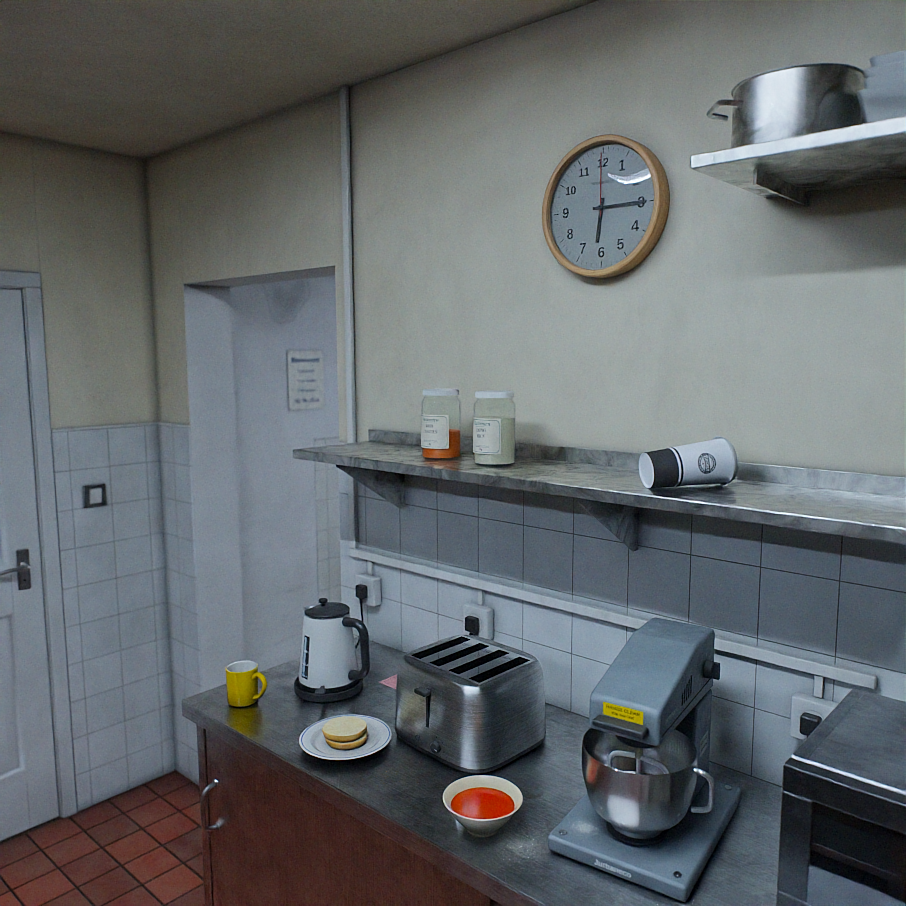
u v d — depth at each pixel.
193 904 2.548
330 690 1.997
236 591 3.250
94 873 2.702
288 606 3.765
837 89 1.202
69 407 2.929
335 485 3.922
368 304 2.290
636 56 1.660
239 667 2.021
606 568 1.824
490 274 1.977
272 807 1.834
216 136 2.726
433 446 1.890
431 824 1.472
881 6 1.351
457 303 2.060
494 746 1.644
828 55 1.414
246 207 2.648
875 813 1.090
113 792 3.171
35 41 1.918
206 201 2.806
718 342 1.600
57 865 2.748
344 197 2.282
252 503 3.567
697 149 1.591
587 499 1.508
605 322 1.771
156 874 2.696
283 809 1.804
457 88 1.991
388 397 2.270
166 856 2.793
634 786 1.292
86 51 1.982
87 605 3.032
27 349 2.806
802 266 1.478
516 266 1.921
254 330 3.503
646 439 1.730
